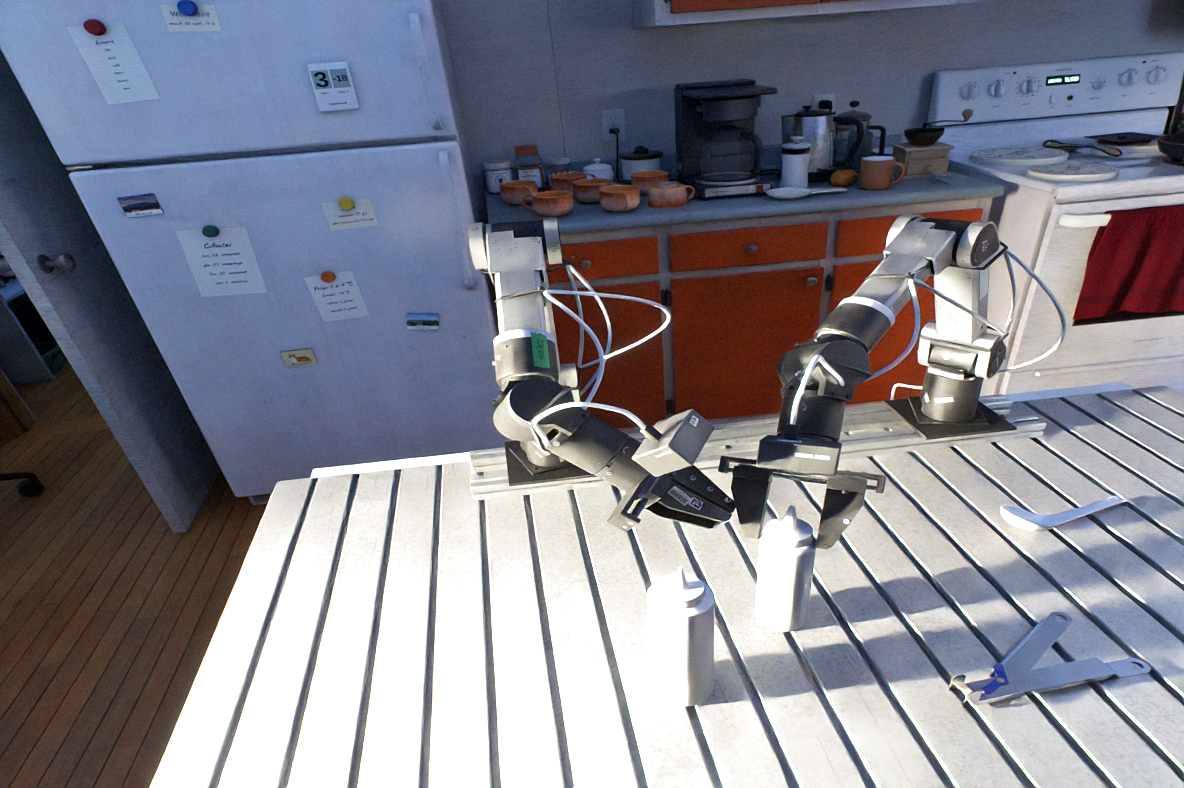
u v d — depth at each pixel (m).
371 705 0.740
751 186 2.051
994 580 0.845
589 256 2.006
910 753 0.654
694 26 2.195
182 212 1.617
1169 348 2.229
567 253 1.994
